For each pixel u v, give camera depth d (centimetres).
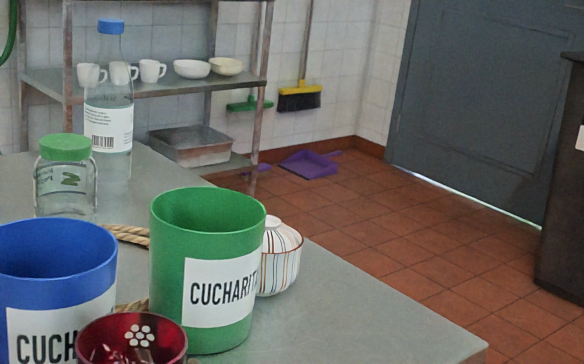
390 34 384.1
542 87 324.3
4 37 258.7
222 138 312.4
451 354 68.8
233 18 326.2
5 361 51.8
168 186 99.4
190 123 330.4
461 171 364.4
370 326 71.8
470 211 347.7
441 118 368.0
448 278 278.7
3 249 56.4
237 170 303.3
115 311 67.7
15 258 57.6
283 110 361.0
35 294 49.4
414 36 371.8
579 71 249.5
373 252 292.3
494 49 338.9
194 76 277.7
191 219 68.9
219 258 60.0
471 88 351.8
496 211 351.8
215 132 315.6
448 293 267.3
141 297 71.7
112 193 94.9
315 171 373.5
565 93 316.8
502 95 339.9
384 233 311.2
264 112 351.3
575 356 237.1
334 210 328.5
